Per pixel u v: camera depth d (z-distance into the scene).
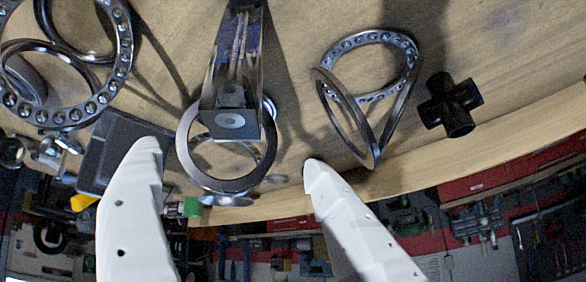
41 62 0.152
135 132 0.253
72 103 0.220
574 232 0.939
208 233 4.159
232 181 0.217
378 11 0.153
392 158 0.427
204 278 3.858
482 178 1.321
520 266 1.198
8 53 0.081
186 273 3.630
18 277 2.540
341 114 0.284
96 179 0.205
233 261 3.219
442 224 1.892
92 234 1.217
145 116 0.262
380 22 0.162
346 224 0.055
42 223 2.131
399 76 0.219
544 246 1.108
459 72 0.212
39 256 3.248
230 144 0.346
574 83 0.209
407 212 1.790
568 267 0.856
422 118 0.218
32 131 0.268
